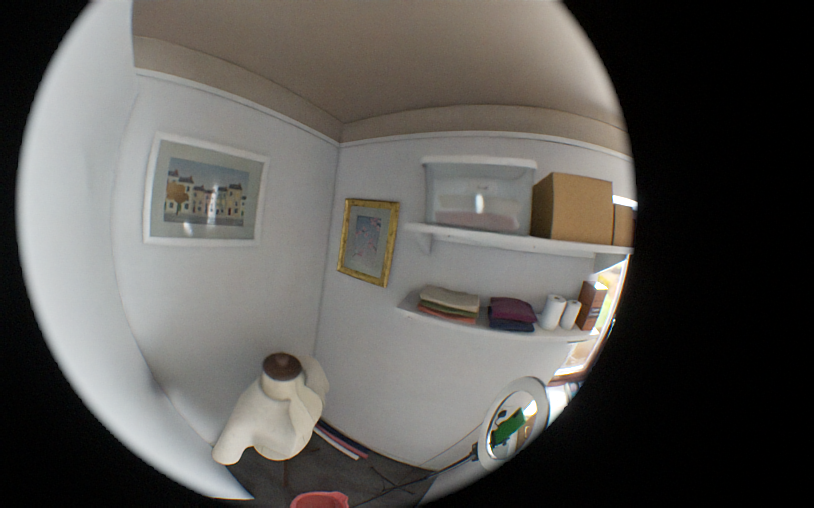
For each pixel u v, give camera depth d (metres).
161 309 0.398
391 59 0.407
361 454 0.422
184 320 0.462
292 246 0.852
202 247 0.541
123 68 0.135
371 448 0.477
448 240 0.594
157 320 0.376
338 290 0.959
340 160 1.037
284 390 0.309
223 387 0.524
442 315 0.440
